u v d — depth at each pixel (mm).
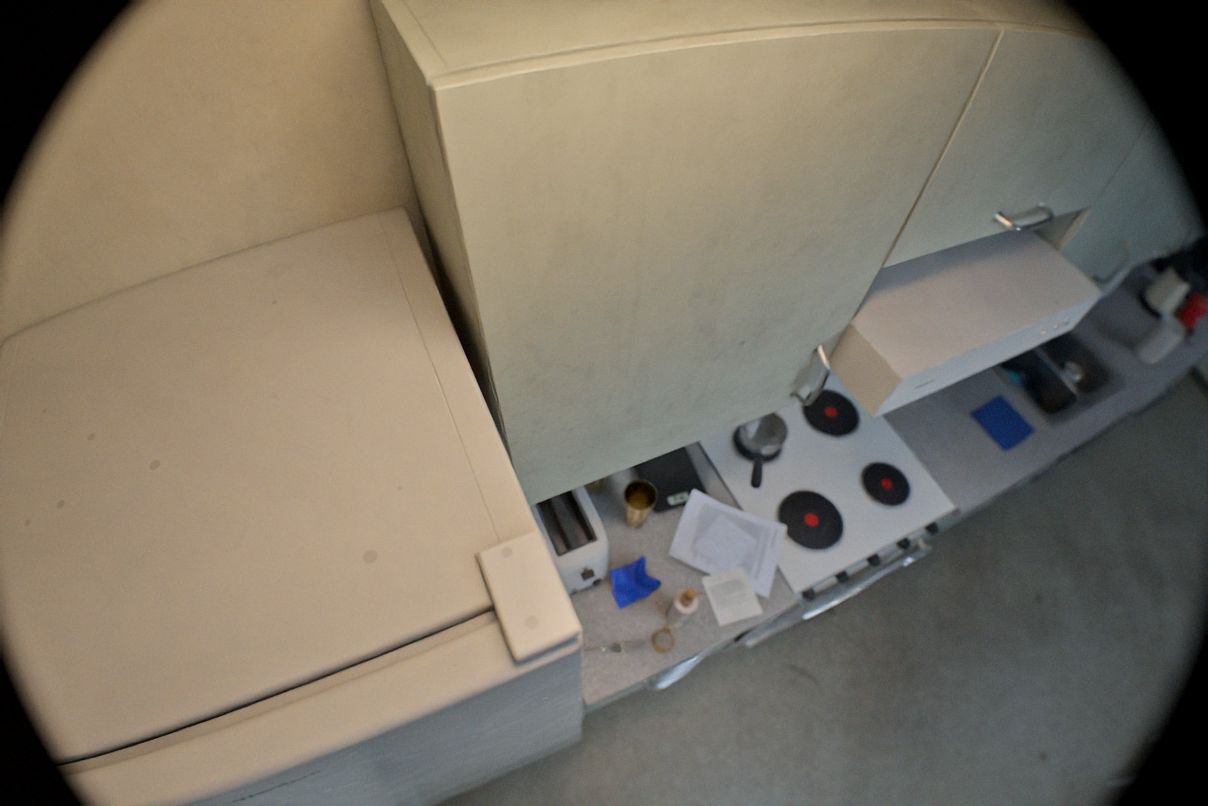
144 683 417
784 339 857
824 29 447
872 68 494
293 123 616
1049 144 719
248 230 695
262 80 563
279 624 452
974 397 1796
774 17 450
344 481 528
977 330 915
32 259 573
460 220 455
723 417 997
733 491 1580
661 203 532
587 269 561
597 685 1295
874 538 1512
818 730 2047
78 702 401
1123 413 1786
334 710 422
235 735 406
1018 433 1719
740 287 698
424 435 559
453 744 645
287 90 584
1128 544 2479
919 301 946
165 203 616
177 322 635
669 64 416
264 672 430
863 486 1595
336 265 692
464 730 582
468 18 427
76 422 554
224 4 483
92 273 632
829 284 782
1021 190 793
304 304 654
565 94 403
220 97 555
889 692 2123
